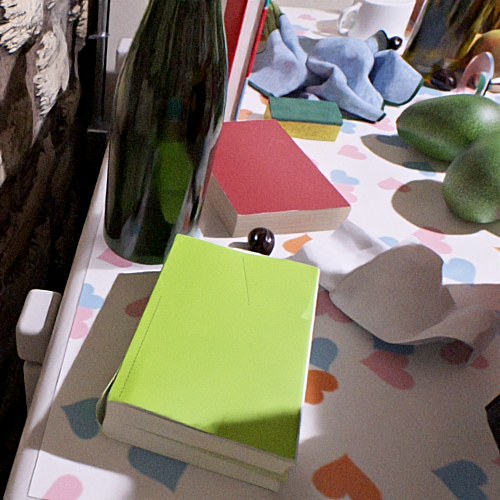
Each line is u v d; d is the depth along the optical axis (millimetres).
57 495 317
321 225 488
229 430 301
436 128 547
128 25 1118
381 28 803
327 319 416
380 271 406
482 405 360
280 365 334
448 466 329
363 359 388
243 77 576
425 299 392
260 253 453
